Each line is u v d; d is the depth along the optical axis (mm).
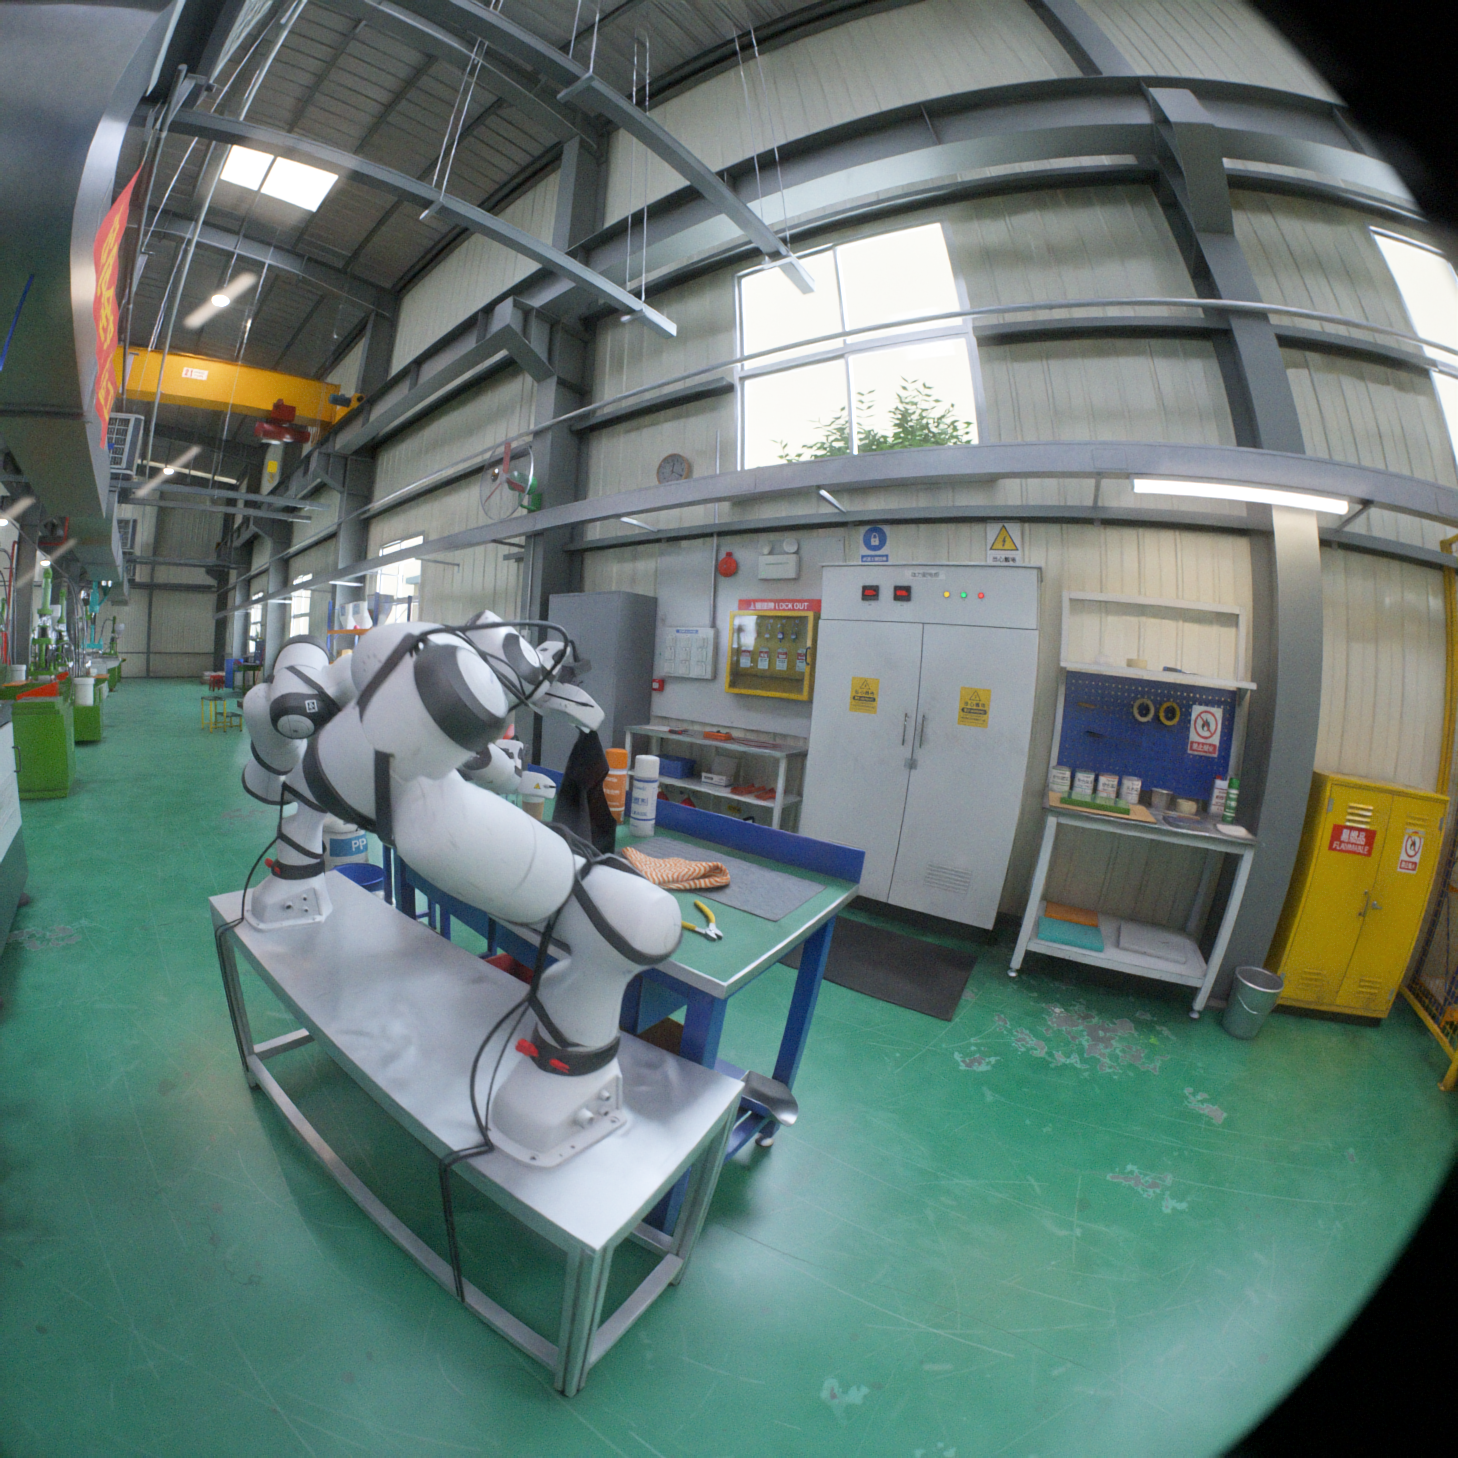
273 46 882
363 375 7999
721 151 3444
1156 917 1882
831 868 1211
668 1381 563
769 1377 544
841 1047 1668
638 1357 624
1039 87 1098
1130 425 1854
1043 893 2391
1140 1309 335
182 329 8592
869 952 2348
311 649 999
